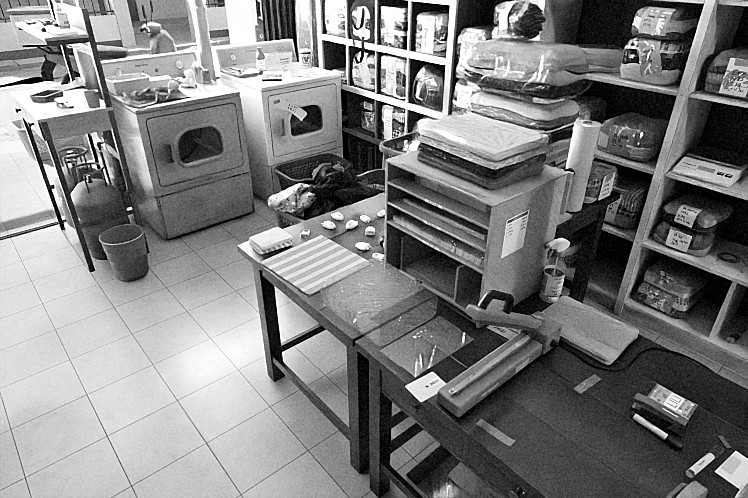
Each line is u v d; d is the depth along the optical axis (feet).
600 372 4.801
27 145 15.557
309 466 6.638
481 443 4.120
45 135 9.092
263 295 7.083
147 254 11.164
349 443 6.944
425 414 4.817
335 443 6.944
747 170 7.778
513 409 4.420
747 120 7.843
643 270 9.191
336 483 6.429
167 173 10.962
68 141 16.304
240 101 11.400
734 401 4.497
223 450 6.848
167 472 6.563
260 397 7.647
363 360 5.628
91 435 7.057
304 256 6.557
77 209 10.264
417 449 6.861
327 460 6.715
